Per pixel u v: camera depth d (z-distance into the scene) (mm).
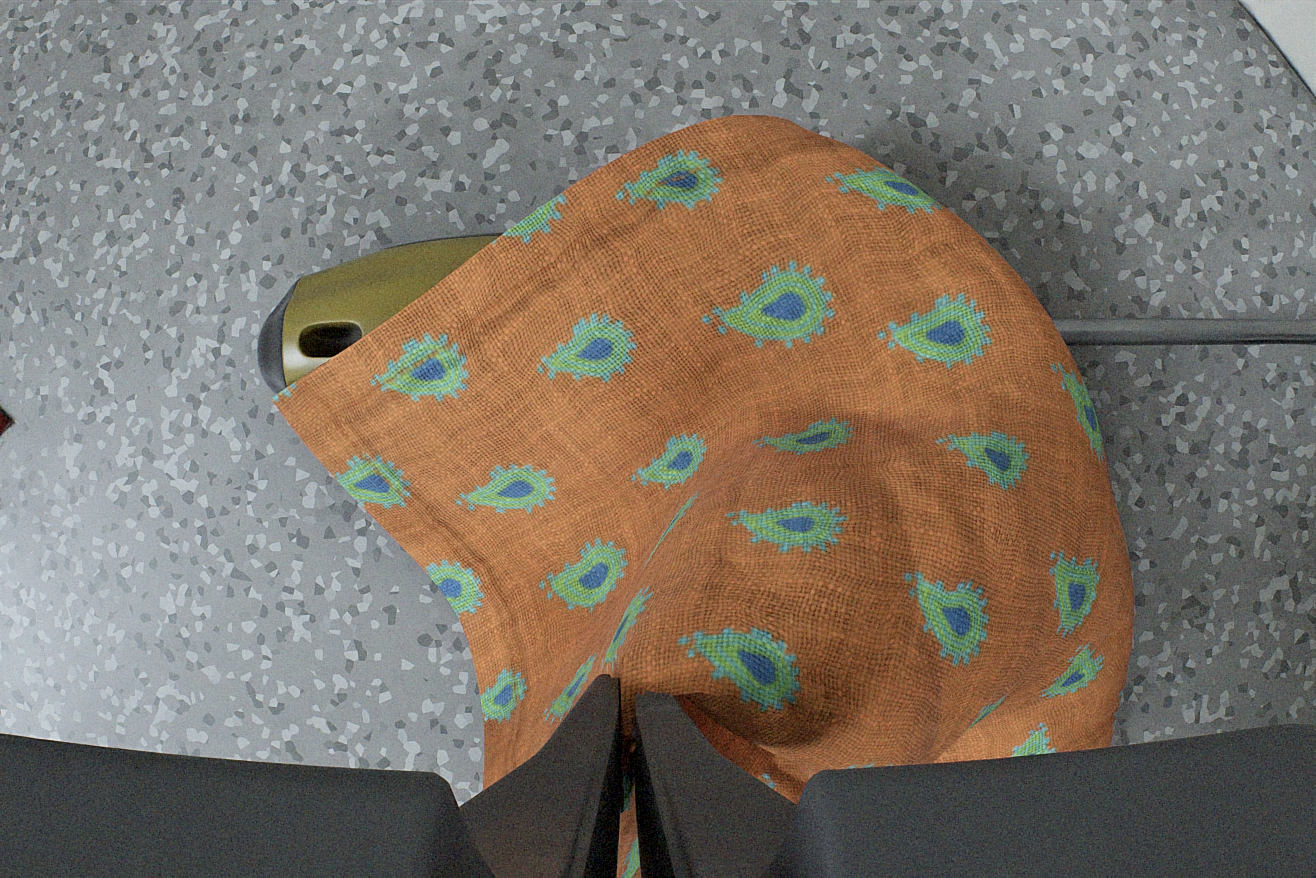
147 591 218
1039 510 158
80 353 221
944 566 147
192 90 223
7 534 221
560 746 105
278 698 215
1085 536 166
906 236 176
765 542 146
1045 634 161
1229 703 203
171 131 222
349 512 216
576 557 199
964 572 148
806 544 145
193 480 218
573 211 177
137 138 223
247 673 216
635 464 192
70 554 220
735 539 147
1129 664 205
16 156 225
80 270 222
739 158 180
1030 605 156
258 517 217
